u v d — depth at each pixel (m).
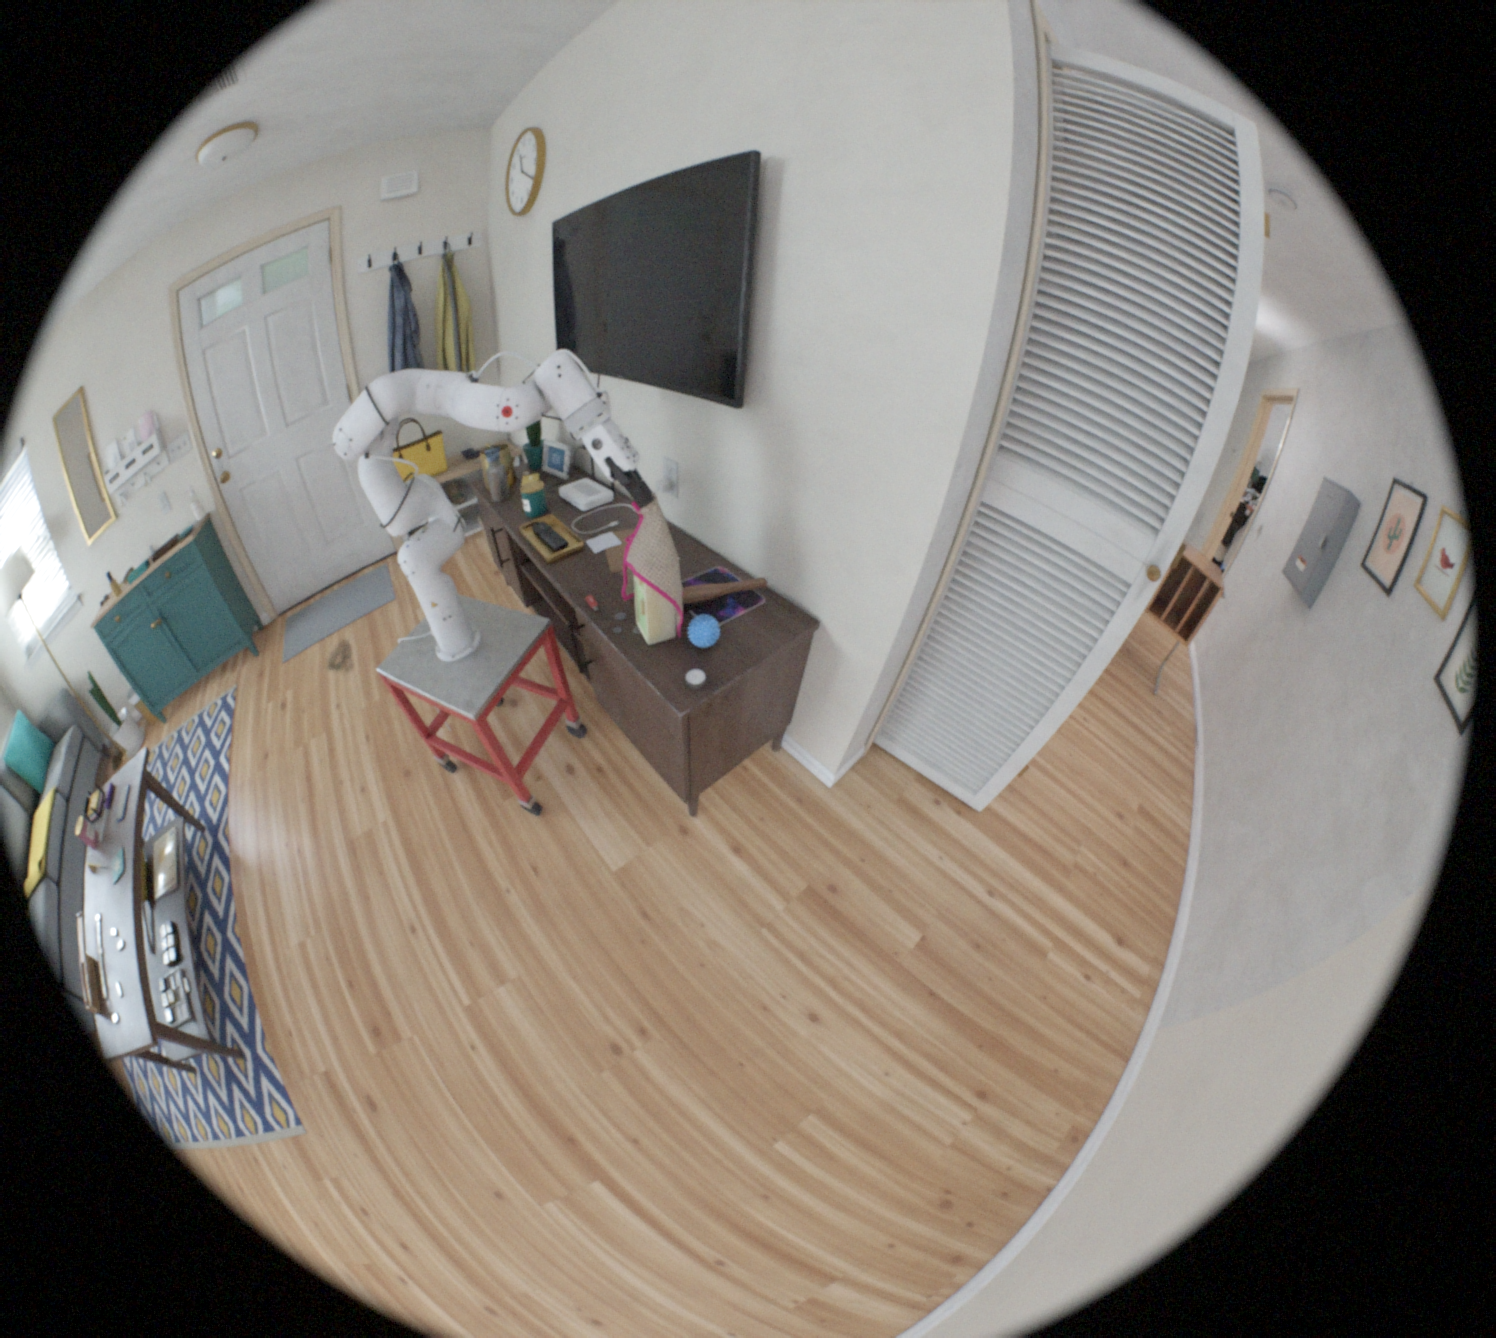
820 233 0.560
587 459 1.606
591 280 0.971
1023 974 0.812
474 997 0.745
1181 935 0.697
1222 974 0.389
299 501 1.549
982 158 0.295
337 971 0.660
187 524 1.003
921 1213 0.316
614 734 1.407
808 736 1.283
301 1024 0.479
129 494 0.585
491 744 0.907
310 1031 0.479
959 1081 0.615
